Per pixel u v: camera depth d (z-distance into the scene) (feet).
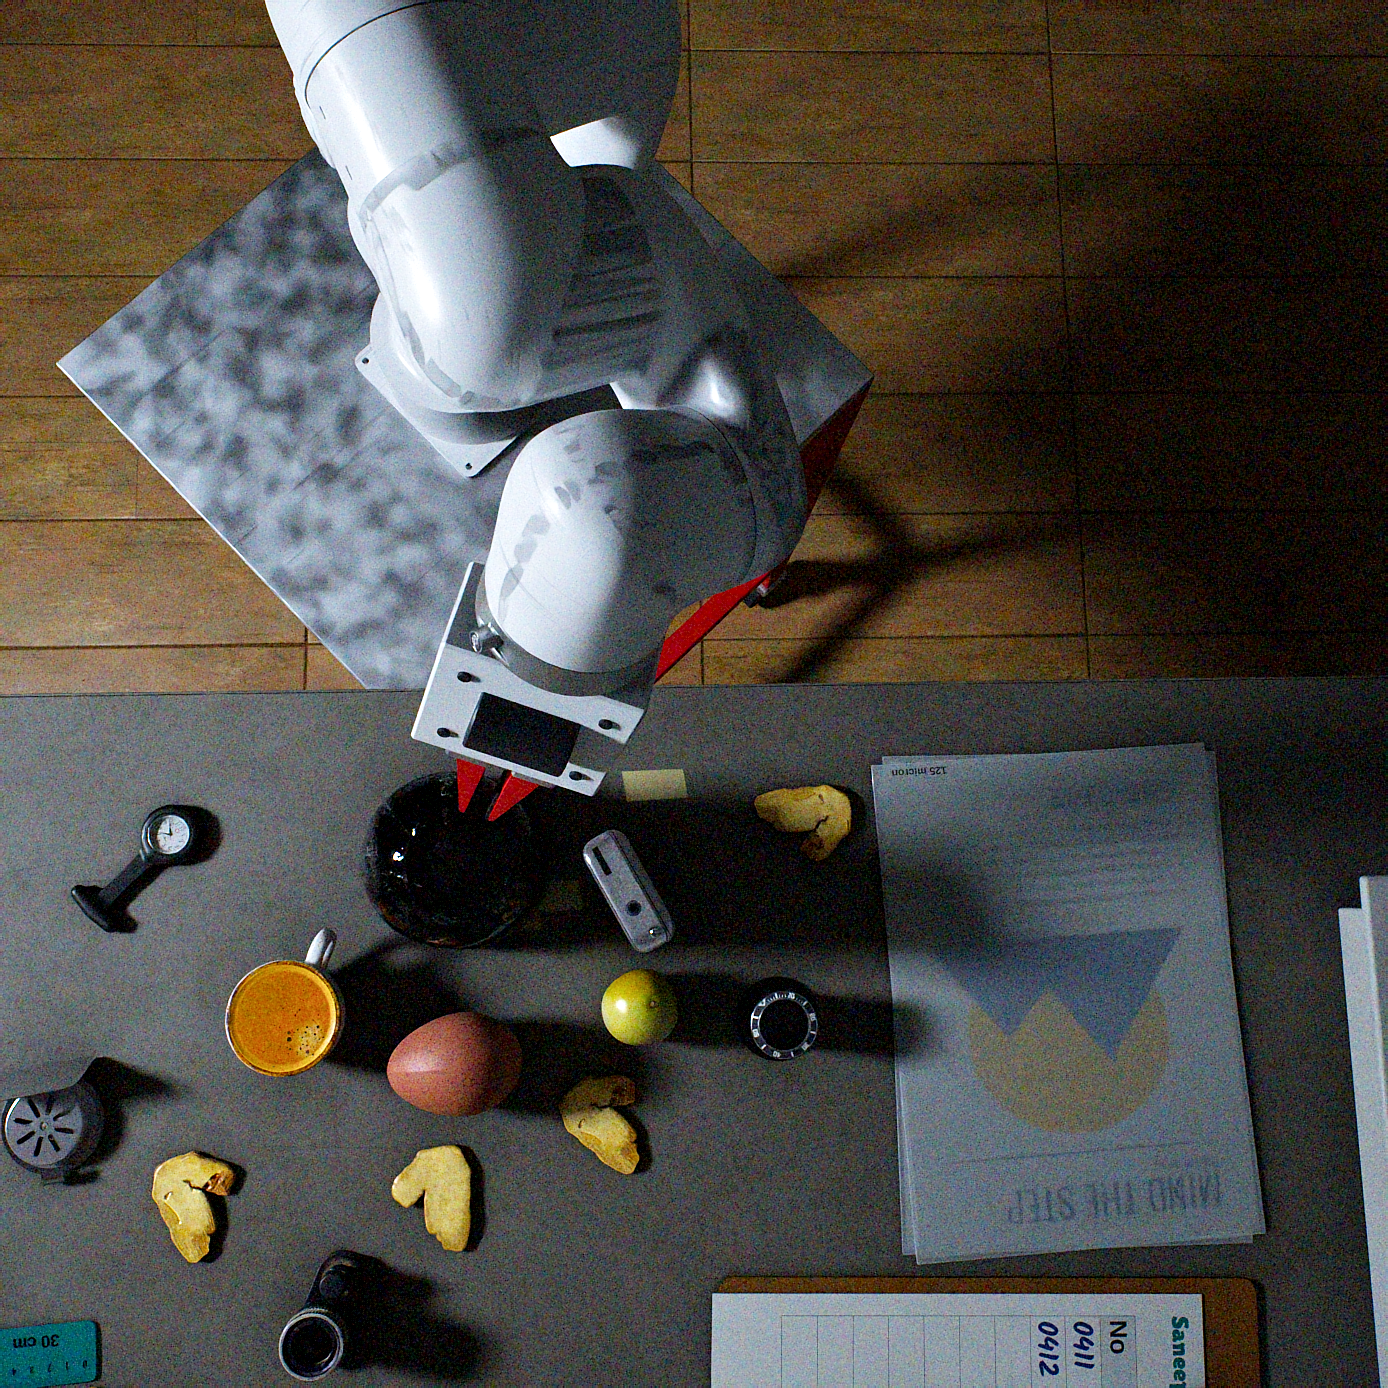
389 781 2.826
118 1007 2.735
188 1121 2.709
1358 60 6.469
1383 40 6.490
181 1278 2.665
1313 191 6.357
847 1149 2.760
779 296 3.505
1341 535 6.115
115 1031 2.728
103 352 3.399
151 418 3.380
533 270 1.592
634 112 2.109
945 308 6.185
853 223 6.225
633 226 1.660
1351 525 6.124
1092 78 6.390
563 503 1.566
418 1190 2.692
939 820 2.857
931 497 6.050
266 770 2.818
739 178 6.231
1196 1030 2.817
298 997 2.614
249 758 2.820
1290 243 6.313
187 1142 2.703
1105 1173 2.766
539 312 1.601
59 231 6.042
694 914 2.815
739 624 5.924
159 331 3.414
